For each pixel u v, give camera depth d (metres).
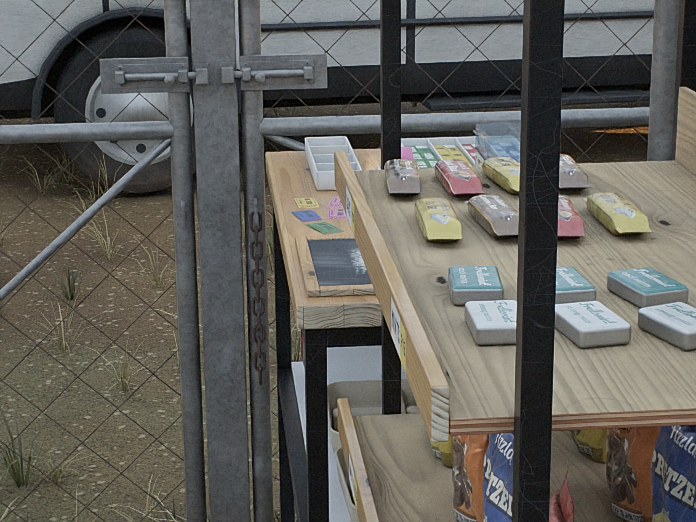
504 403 0.965
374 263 1.236
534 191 0.882
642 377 1.007
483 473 1.299
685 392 0.980
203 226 2.675
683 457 1.255
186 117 2.625
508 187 1.490
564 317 1.084
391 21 1.568
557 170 0.880
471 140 2.552
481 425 0.944
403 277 1.231
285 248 1.982
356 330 1.766
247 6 2.577
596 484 1.507
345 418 1.621
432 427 0.942
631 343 1.072
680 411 0.954
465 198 1.484
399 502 1.472
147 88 2.596
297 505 2.112
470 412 0.951
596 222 1.391
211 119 2.623
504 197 1.486
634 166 1.611
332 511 2.065
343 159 1.558
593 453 1.554
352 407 2.416
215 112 2.620
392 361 1.674
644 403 0.962
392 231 1.369
